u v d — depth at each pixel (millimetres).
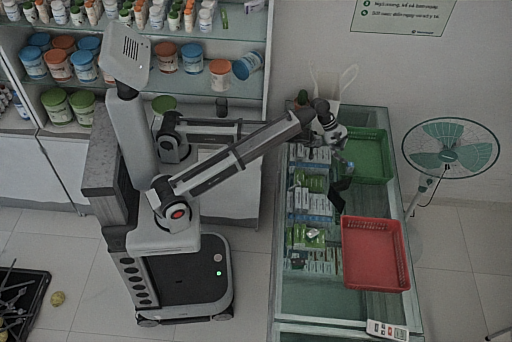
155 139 1804
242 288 2671
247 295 2644
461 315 2584
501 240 2896
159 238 1641
